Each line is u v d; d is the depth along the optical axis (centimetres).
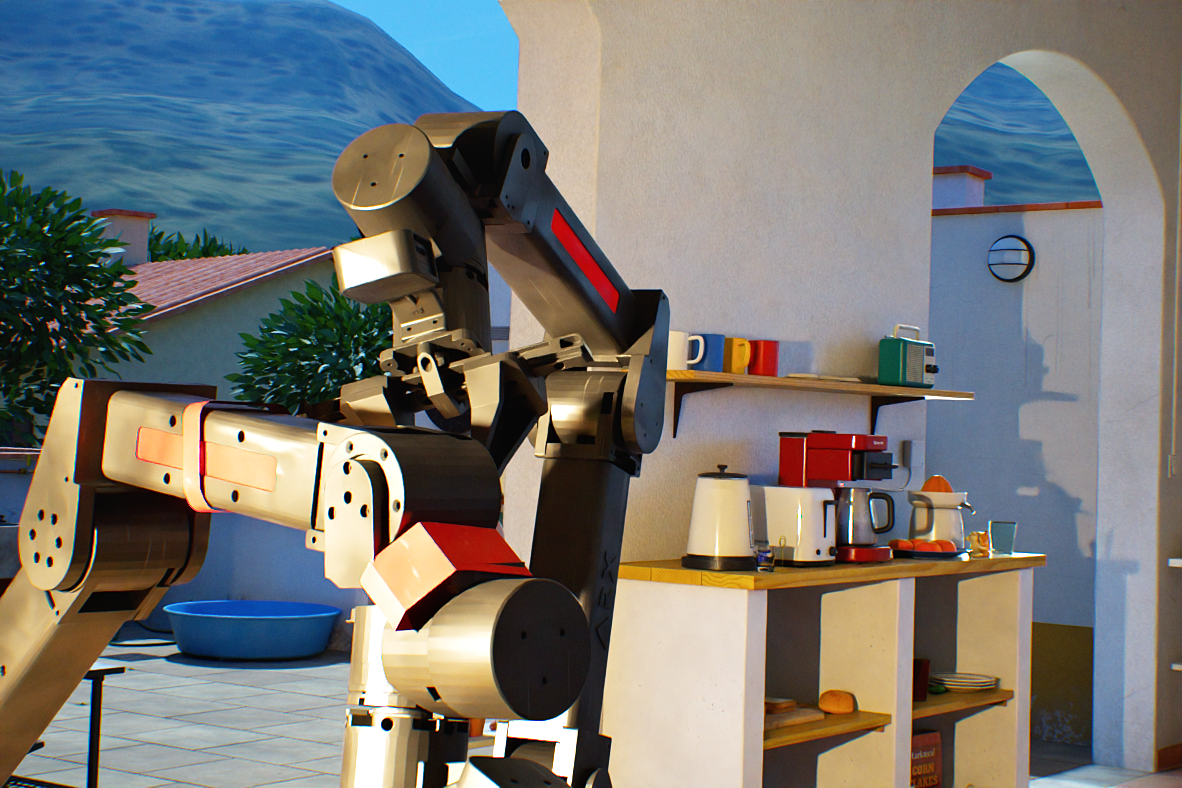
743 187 505.3
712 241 493.8
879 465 486.8
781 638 511.9
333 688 890.9
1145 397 745.2
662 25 475.3
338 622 1045.4
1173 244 750.1
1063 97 711.8
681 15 481.8
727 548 446.6
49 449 106.0
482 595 84.9
